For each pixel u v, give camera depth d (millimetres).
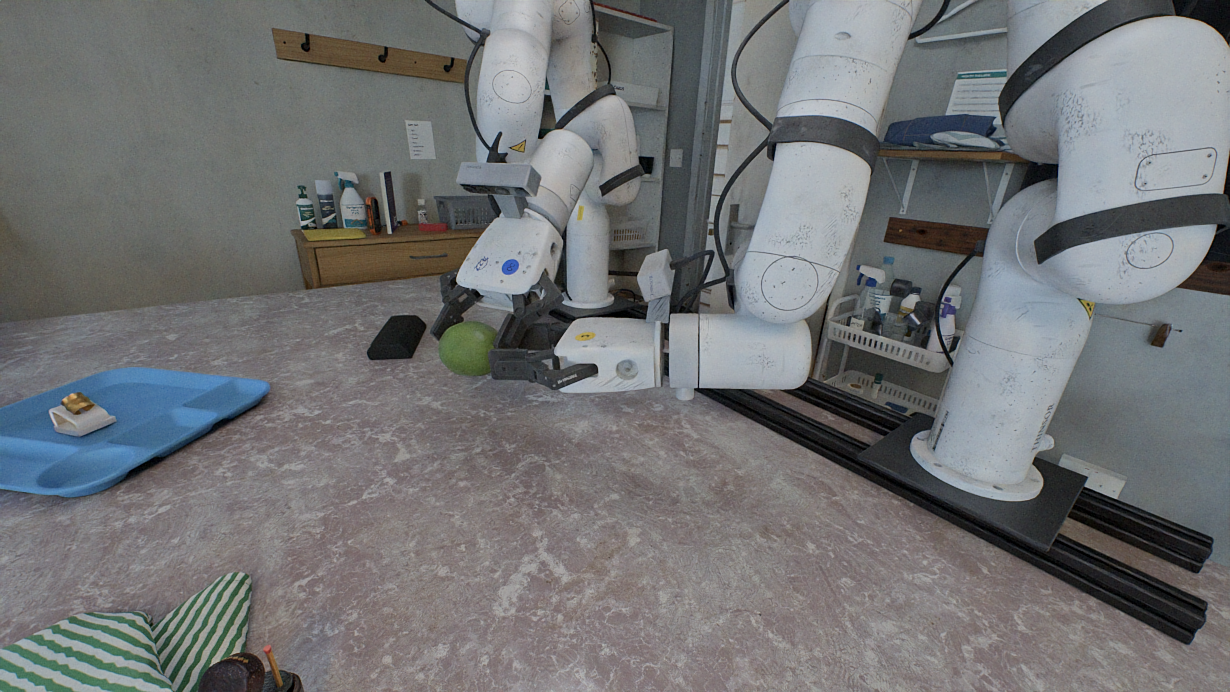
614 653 362
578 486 542
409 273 1857
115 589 393
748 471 583
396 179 2008
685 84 2344
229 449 576
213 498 497
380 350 829
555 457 591
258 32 1605
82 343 842
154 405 655
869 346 1572
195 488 510
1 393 672
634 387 457
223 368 777
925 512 528
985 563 462
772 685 345
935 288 1685
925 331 1704
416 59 1901
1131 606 411
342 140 1847
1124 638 394
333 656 350
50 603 379
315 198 1851
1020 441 485
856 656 368
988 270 484
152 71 1484
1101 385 1403
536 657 356
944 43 1525
